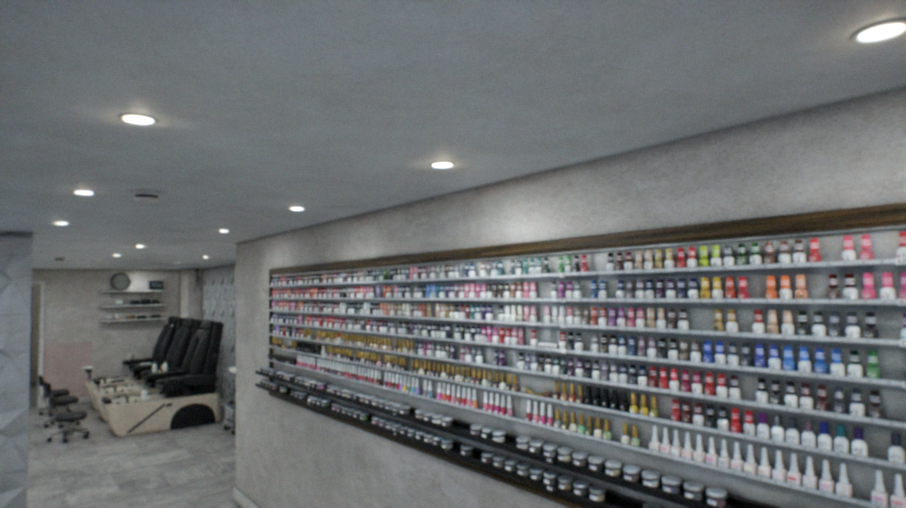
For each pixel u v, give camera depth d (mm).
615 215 1968
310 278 3840
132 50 1062
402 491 2979
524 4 914
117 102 1347
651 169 1861
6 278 3941
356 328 3328
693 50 1105
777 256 1544
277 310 4246
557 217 2175
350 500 3420
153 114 1442
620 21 979
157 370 8648
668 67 1189
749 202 1613
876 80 1286
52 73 1165
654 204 1850
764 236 1561
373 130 1620
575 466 1945
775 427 1510
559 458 2020
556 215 2179
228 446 6896
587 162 2068
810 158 1492
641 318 1837
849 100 1425
